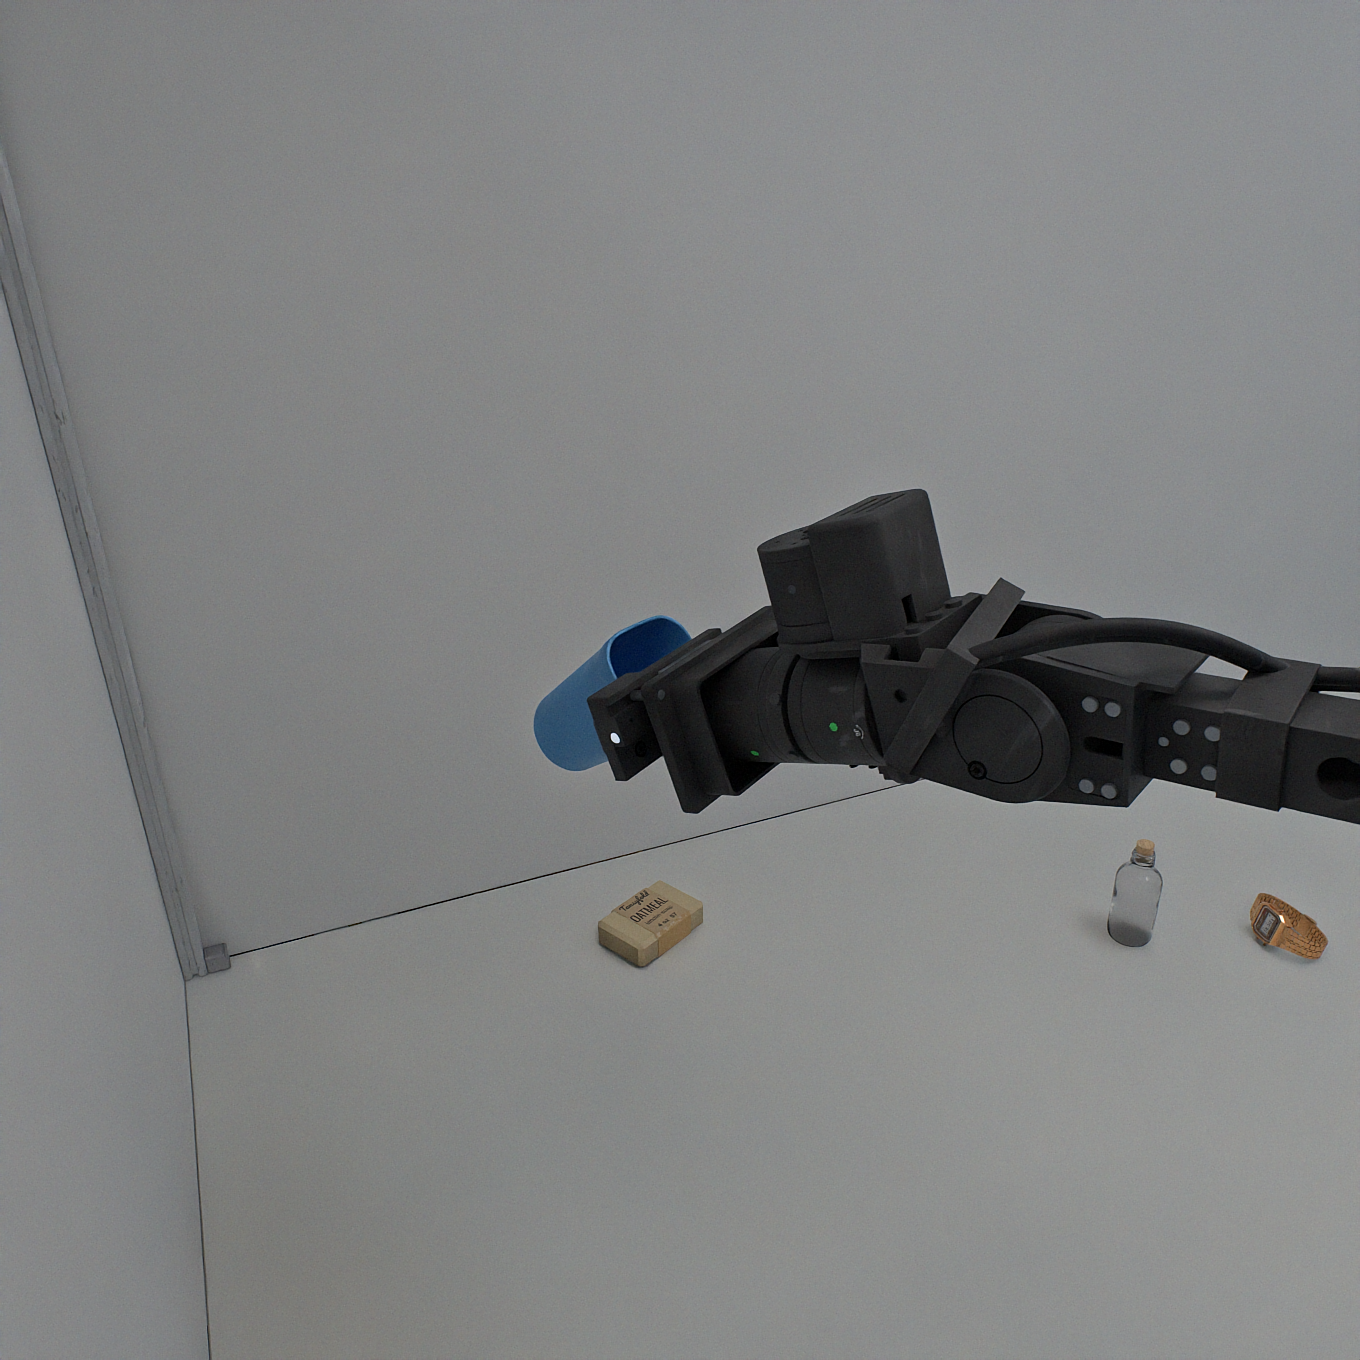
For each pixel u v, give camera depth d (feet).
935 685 1.472
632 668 2.236
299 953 3.542
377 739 3.434
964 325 3.634
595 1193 2.750
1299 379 4.276
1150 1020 3.221
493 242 2.993
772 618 2.033
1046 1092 2.998
